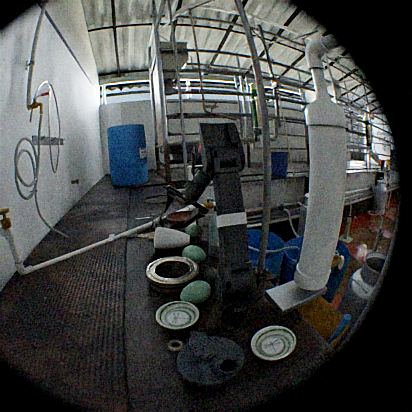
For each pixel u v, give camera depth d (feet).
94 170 8.530
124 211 4.198
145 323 1.416
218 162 1.409
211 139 1.473
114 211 4.245
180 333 1.290
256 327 1.219
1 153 2.020
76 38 4.957
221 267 1.329
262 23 6.457
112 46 8.131
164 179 8.140
